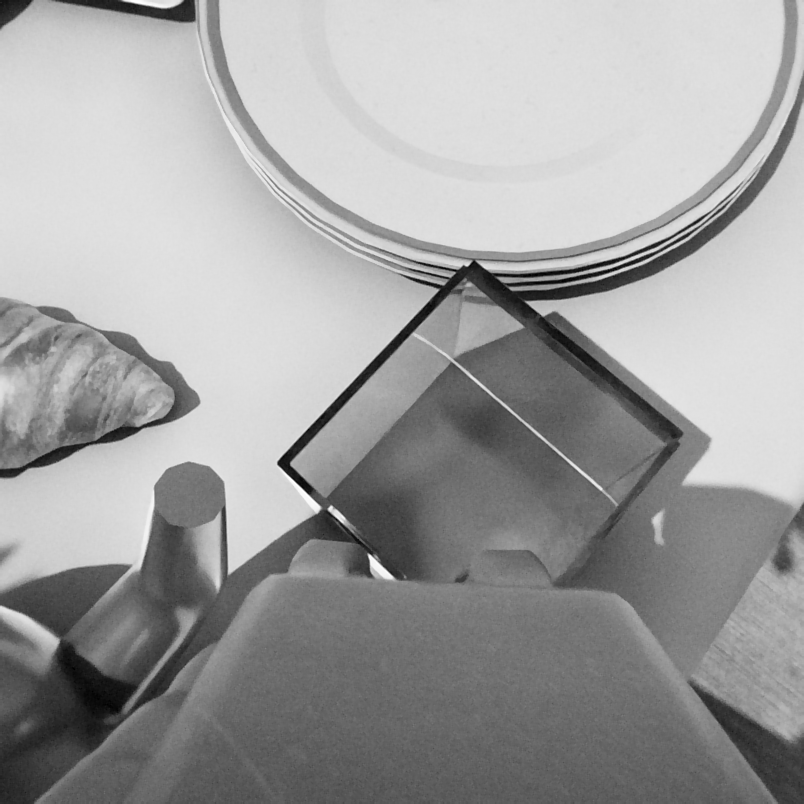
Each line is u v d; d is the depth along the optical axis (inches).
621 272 11.66
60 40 13.05
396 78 11.85
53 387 10.13
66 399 10.21
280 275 11.75
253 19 11.74
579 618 2.16
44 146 12.47
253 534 10.66
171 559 6.86
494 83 11.81
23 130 12.56
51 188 12.25
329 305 11.60
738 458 10.83
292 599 2.20
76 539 10.69
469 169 11.31
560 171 11.22
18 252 11.94
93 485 10.90
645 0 12.21
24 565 10.60
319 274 11.74
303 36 11.84
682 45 11.83
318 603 2.18
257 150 10.96
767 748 36.40
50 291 11.75
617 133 11.48
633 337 11.36
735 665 37.46
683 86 11.53
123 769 3.69
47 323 10.69
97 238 11.99
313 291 11.67
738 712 36.86
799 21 11.49
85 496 10.85
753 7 11.72
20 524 10.76
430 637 1.98
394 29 12.09
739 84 11.36
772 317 11.41
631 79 11.82
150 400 10.57
